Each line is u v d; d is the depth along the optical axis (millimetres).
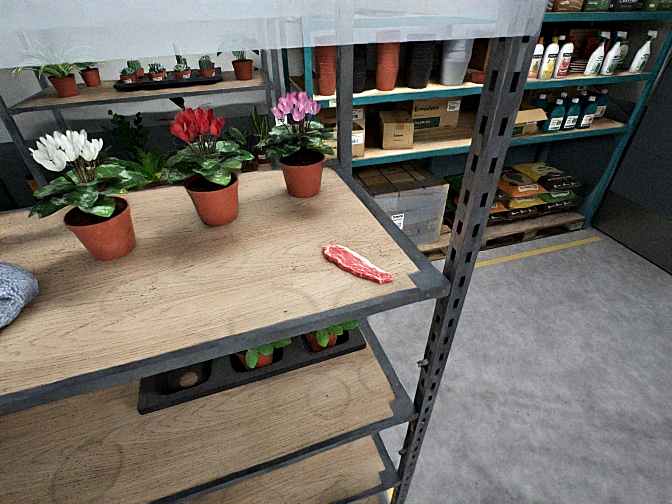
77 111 2294
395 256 612
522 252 2959
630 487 1527
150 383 798
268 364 879
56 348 463
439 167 3365
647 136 2647
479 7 1893
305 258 613
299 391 836
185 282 568
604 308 2414
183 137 592
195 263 608
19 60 2060
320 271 583
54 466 704
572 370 2024
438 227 2799
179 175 619
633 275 2686
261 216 734
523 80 384
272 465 702
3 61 2040
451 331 633
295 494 999
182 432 760
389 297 529
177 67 1802
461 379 1998
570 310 2408
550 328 2283
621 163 2875
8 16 1935
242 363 898
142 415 793
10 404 402
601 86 2983
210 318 503
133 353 455
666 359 2062
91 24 2062
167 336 477
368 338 960
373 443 1111
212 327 489
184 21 2182
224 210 688
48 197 540
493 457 1653
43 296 547
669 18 2202
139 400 764
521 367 2051
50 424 777
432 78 2342
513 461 1636
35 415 794
